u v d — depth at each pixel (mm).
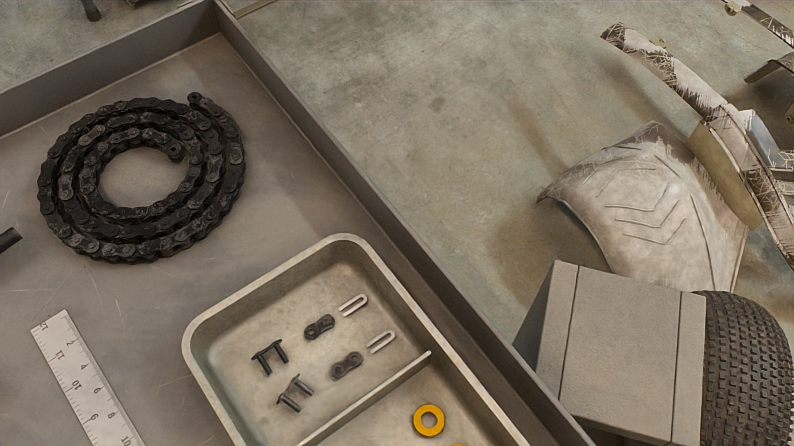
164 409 426
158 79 560
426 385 434
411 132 1458
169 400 428
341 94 1507
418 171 1407
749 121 1155
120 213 480
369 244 486
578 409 771
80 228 485
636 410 771
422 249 442
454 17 1631
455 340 451
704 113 1172
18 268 473
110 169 515
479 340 442
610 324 823
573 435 391
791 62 1351
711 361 860
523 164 1420
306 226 493
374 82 1526
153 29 542
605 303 836
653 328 821
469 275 1290
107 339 448
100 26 1601
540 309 880
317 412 425
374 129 1460
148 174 513
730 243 1200
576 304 835
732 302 936
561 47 1587
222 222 493
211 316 426
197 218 492
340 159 489
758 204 1151
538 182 1398
